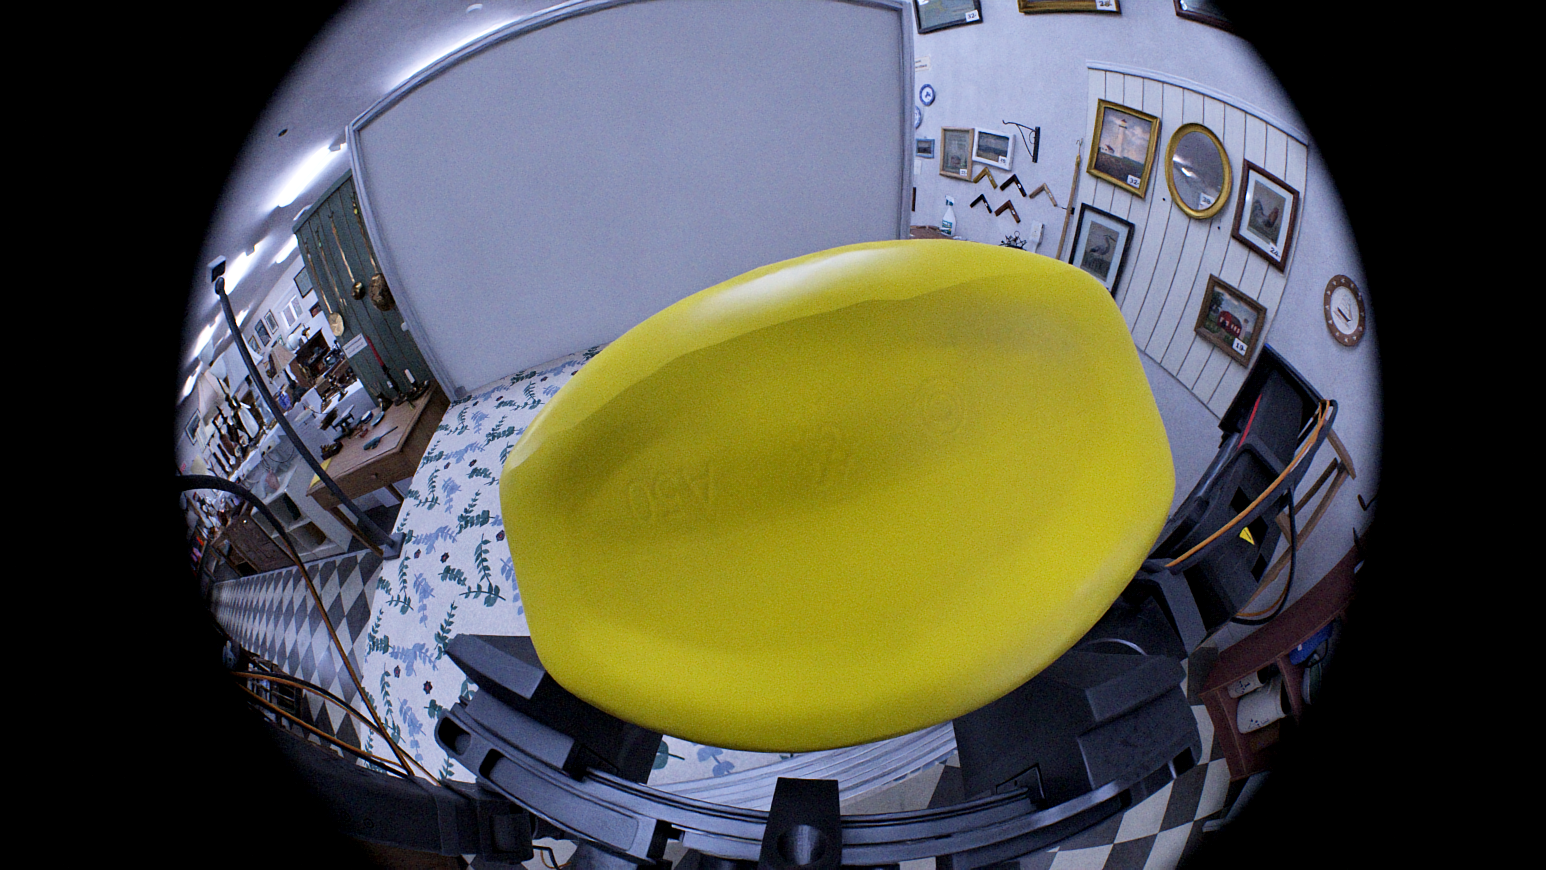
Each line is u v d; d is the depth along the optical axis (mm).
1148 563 110
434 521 468
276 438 670
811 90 616
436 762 164
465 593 372
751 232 831
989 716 53
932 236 1853
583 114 509
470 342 726
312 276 527
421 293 581
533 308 753
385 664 242
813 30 502
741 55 520
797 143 705
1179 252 705
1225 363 626
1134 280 981
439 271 577
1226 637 505
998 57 1010
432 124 345
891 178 824
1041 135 1102
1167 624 87
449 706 237
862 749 239
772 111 635
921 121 1823
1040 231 1380
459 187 483
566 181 596
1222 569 73
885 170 804
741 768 244
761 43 508
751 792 213
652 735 67
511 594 382
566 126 512
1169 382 940
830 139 715
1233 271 477
